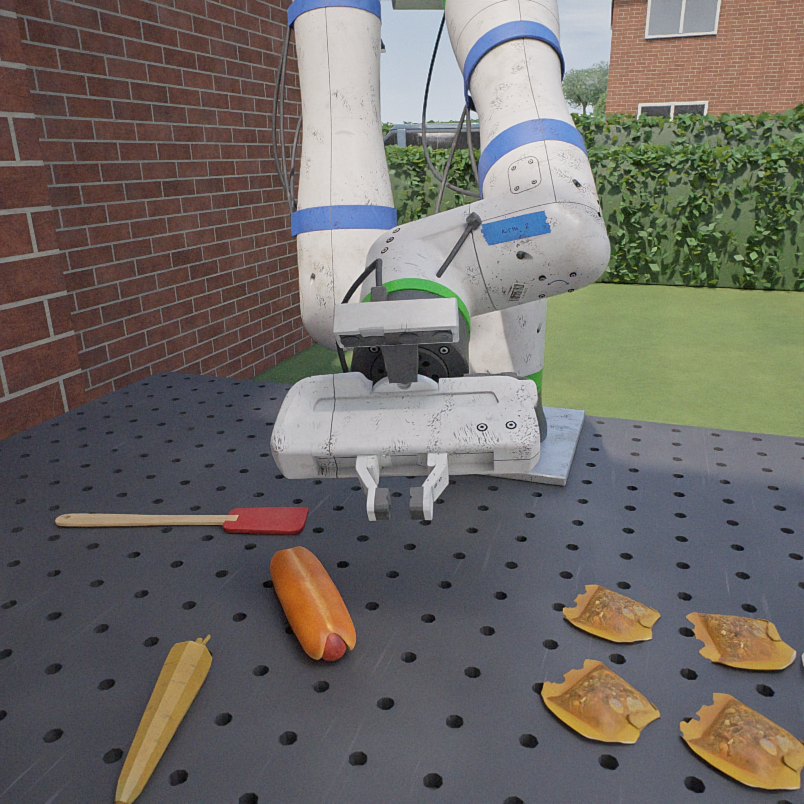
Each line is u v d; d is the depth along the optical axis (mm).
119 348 2748
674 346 4150
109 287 2664
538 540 684
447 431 496
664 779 421
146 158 2780
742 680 498
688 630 555
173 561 659
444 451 490
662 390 3386
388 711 476
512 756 439
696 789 424
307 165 797
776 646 531
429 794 414
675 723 462
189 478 830
